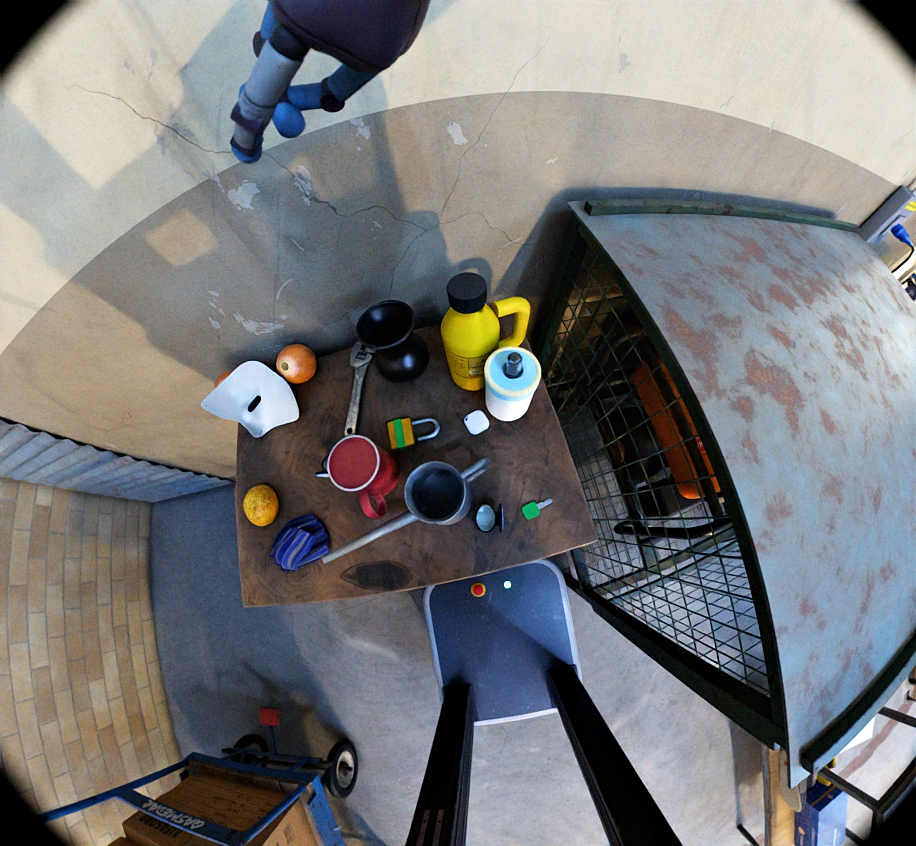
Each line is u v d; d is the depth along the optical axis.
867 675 0.105
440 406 0.494
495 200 0.359
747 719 0.170
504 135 0.271
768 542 0.178
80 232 0.178
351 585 0.401
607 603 0.634
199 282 0.332
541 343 0.679
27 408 0.335
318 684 0.935
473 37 0.164
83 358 0.331
